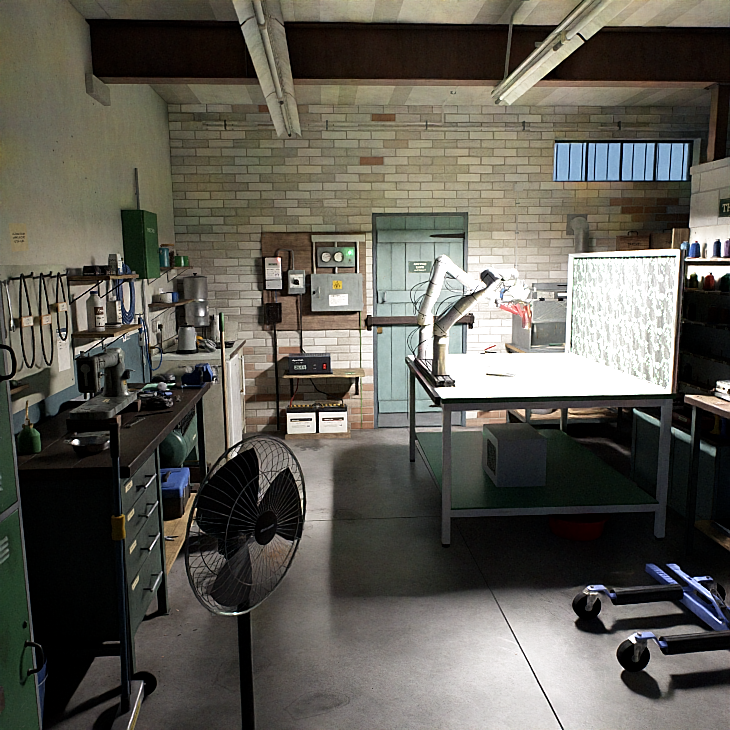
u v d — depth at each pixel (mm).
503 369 4291
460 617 3019
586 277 4979
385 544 3811
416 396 6459
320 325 6250
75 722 2352
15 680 1851
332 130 6011
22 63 3004
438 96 5712
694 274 4294
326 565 3554
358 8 3722
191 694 2498
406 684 2544
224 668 2657
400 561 3592
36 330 3040
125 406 3143
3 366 1820
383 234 6180
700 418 3503
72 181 3580
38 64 3176
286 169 6033
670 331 3738
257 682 2566
